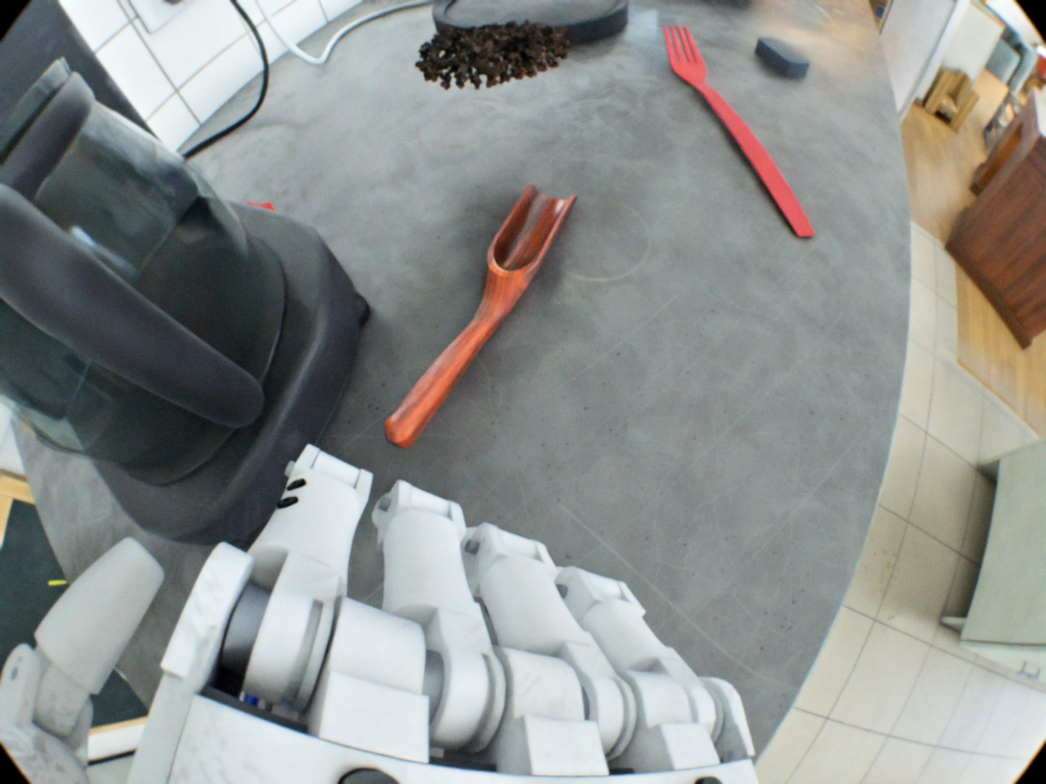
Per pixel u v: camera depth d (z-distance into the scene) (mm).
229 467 145
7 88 57
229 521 149
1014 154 759
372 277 216
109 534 180
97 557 176
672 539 161
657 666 64
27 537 260
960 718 628
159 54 226
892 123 240
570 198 204
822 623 140
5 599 218
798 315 188
